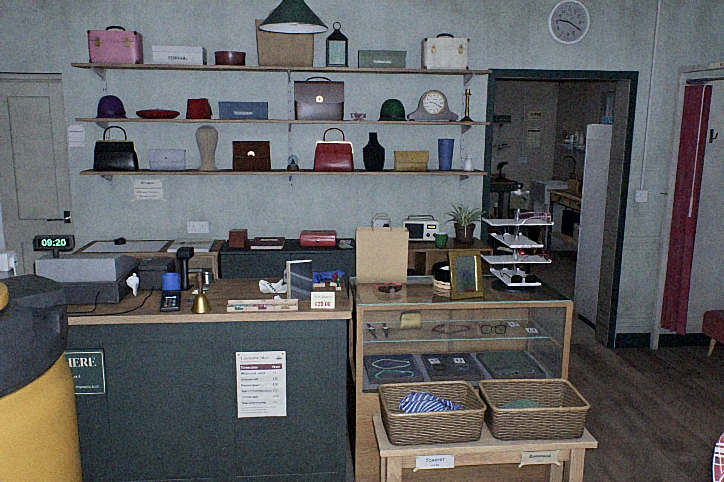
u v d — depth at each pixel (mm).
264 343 2747
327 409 2836
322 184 4536
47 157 4480
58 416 1993
